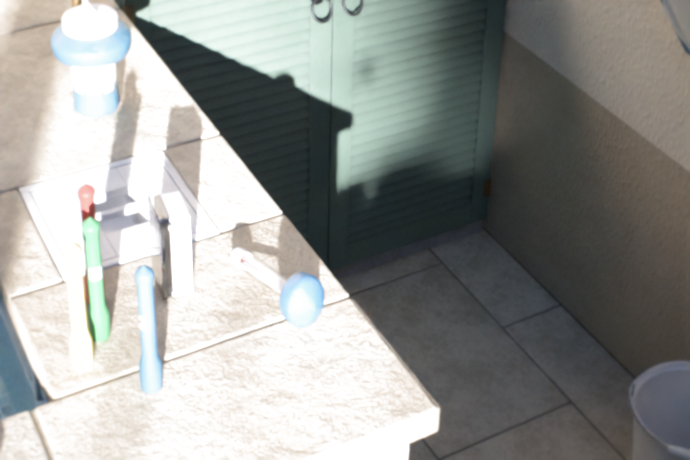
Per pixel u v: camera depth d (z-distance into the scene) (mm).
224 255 1915
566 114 3081
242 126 2939
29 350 1737
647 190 2855
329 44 2958
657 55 2728
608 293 3074
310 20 2903
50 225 1966
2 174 2082
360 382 1688
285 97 2962
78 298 1641
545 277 3317
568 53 3022
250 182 2087
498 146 3396
